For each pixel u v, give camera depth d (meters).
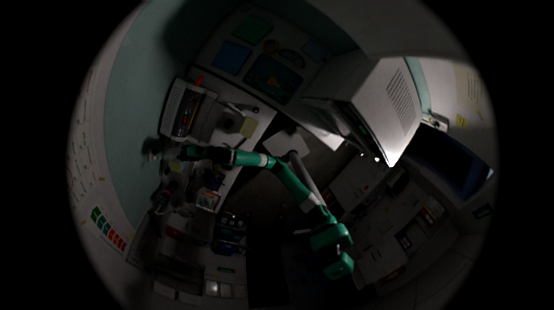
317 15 0.310
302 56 0.621
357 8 0.069
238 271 1.743
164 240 1.258
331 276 0.362
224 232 1.883
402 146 0.462
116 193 0.243
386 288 0.810
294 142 1.591
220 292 1.175
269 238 3.424
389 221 1.478
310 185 1.048
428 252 0.614
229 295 1.210
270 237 3.395
